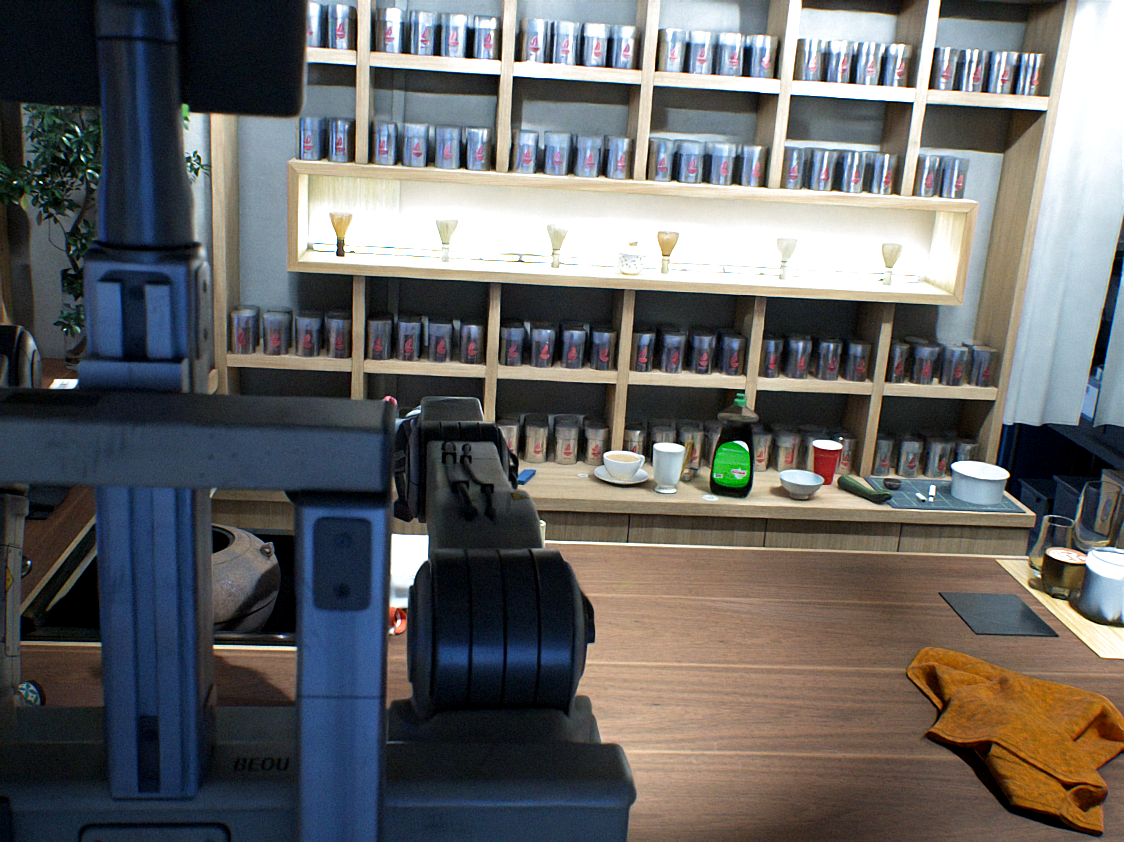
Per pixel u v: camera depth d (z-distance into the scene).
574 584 0.757
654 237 3.271
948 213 3.229
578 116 3.221
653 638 1.793
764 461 3.340
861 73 3.053
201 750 0.629
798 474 3.207
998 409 3.328
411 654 0.742
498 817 0.655
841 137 3.290
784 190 3.089
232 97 0.592
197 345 0.573
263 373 3.351
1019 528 3.175
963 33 3.236
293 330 3.323
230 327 3.126
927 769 1.496
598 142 3.055
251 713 0.854
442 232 3.118
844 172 3.128
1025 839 1.369
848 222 3.300
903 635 1.860
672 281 3.104
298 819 0.559
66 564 1.898
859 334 3.406
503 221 3.228
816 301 3.417
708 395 3.473
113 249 0.548
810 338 3.352
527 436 3.279
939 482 3.349
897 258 3.229
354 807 0.559
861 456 3.349
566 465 3.289
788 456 3.337
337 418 0.527
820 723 1.586
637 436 3.288
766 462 3.347
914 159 3.112
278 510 3.006
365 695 0.543
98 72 0.569
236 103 0.596
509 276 3.068
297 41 0.570
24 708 0.842
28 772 0.634
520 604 0.734
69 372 3.006
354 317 3.120
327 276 3.287
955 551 3.180
